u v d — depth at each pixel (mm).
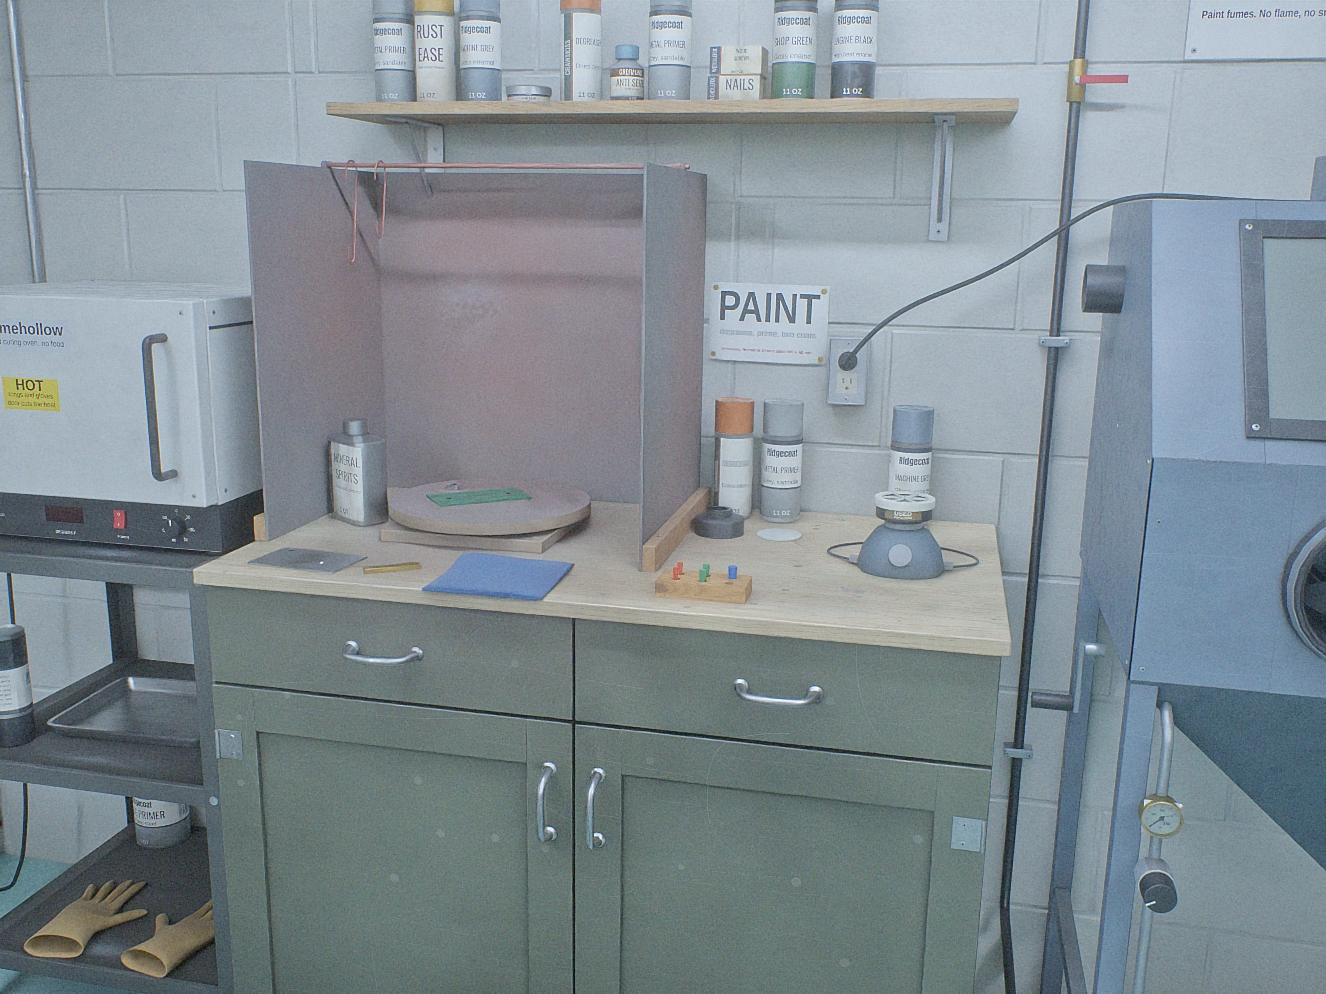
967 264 1956
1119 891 1515
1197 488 1386
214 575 1696
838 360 1975
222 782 1784
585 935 1700
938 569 1714
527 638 1620
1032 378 1971
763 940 1647
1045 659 2065
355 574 1689
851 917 1610
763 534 1928
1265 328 1419
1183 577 1411
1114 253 1821
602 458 2133
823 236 1997
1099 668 2048
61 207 2305
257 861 1801
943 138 1821
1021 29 1863
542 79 2046
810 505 2100
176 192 2248
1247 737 1483
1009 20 1864
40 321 1842
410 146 2123
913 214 1958
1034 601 2017
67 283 2167
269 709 1738
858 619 1530
